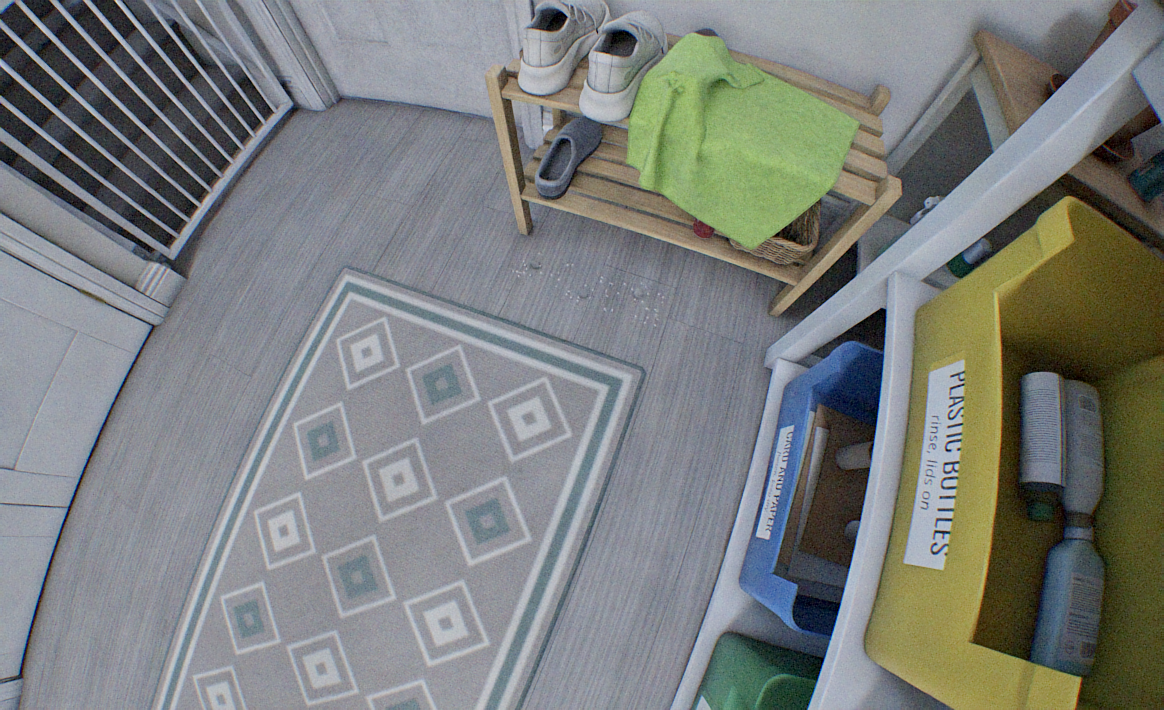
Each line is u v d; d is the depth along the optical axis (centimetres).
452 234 98.9
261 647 66.7
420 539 74.7
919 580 27.4
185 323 94.2
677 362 85.7
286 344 90.6
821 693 29.8
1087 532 27.8
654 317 89.4
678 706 57.5
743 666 48.6
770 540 58.2
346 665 66.1
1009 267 27.6
